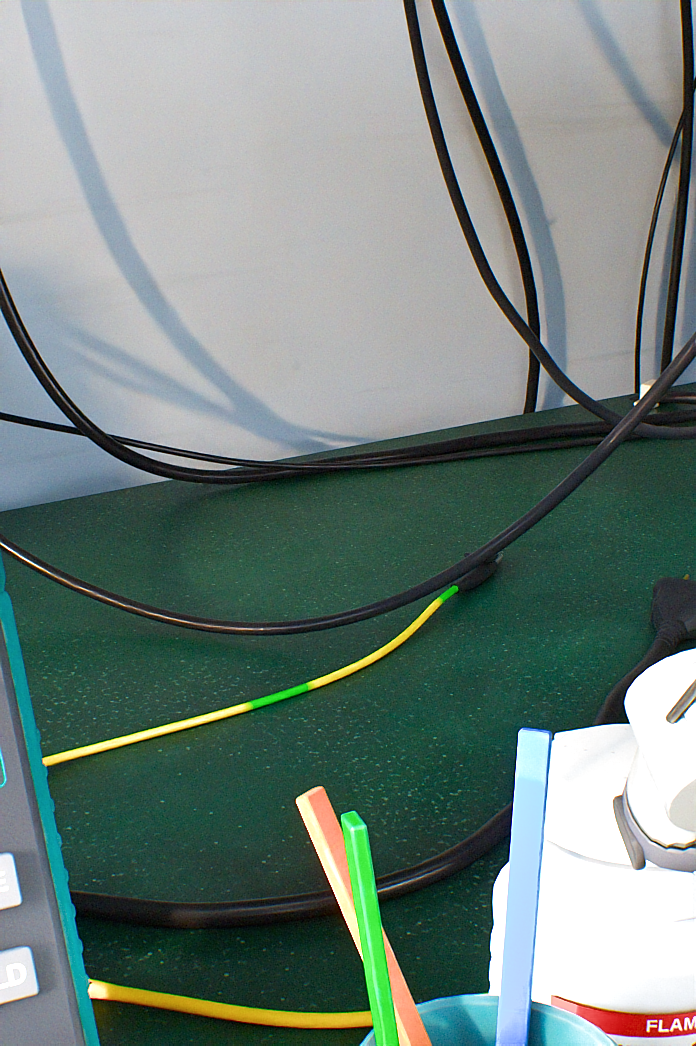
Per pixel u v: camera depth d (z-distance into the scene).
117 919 0.578
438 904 0.592
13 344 0.959
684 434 0.827
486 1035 0.417
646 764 0.390
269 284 1.032
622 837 0.413
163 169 0.979
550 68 1.096
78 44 0.936
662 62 1.141
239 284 1.022
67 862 0.613
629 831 0.404
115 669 0.753
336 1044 0.523
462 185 1.085
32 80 0.928
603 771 0.467
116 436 0.928
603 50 1.114
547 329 1.147
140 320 0.995
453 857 0.606
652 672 0.387
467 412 1.131
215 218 1.003
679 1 1.135
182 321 1.009
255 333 1.036
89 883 0.601
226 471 0.956
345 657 0.766
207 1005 0.532
